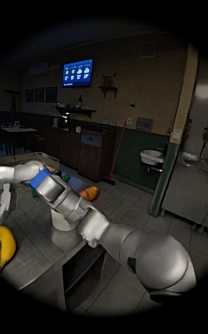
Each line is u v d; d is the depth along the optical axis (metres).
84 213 0.288
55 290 0.413
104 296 0.908
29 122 4.585
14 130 2.999
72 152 3.003
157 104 2.175
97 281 0.882
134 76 2.284
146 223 1.779
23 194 0.574
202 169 1.483
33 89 4.191
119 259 0.204
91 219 0.286
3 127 3.254
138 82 2.270
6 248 0.297
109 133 2.515
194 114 1.890
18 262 0.299
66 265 0.660
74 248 0.380
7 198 0.267
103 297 0.900
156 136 2.301
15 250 0.314
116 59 2.395
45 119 4.088
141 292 0.955
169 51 1.856
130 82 2.352
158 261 0.143
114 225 0.263
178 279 0.118
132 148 2.609
